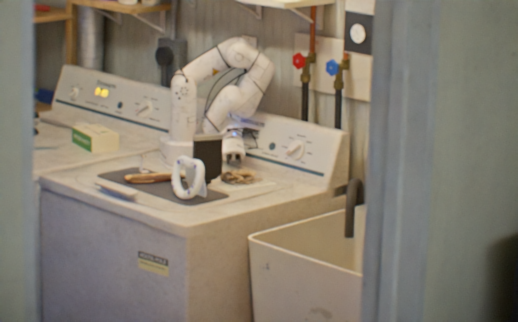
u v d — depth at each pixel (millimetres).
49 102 5298
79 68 5031
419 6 2270
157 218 3799
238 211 3867
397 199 2333
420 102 2291
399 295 2368
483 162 2420
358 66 4207
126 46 5021
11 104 1674
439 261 2370
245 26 4568
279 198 4010
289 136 4255
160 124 4663
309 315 3695
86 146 4501
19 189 1701
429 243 2340
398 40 2294
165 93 4687
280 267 3744
